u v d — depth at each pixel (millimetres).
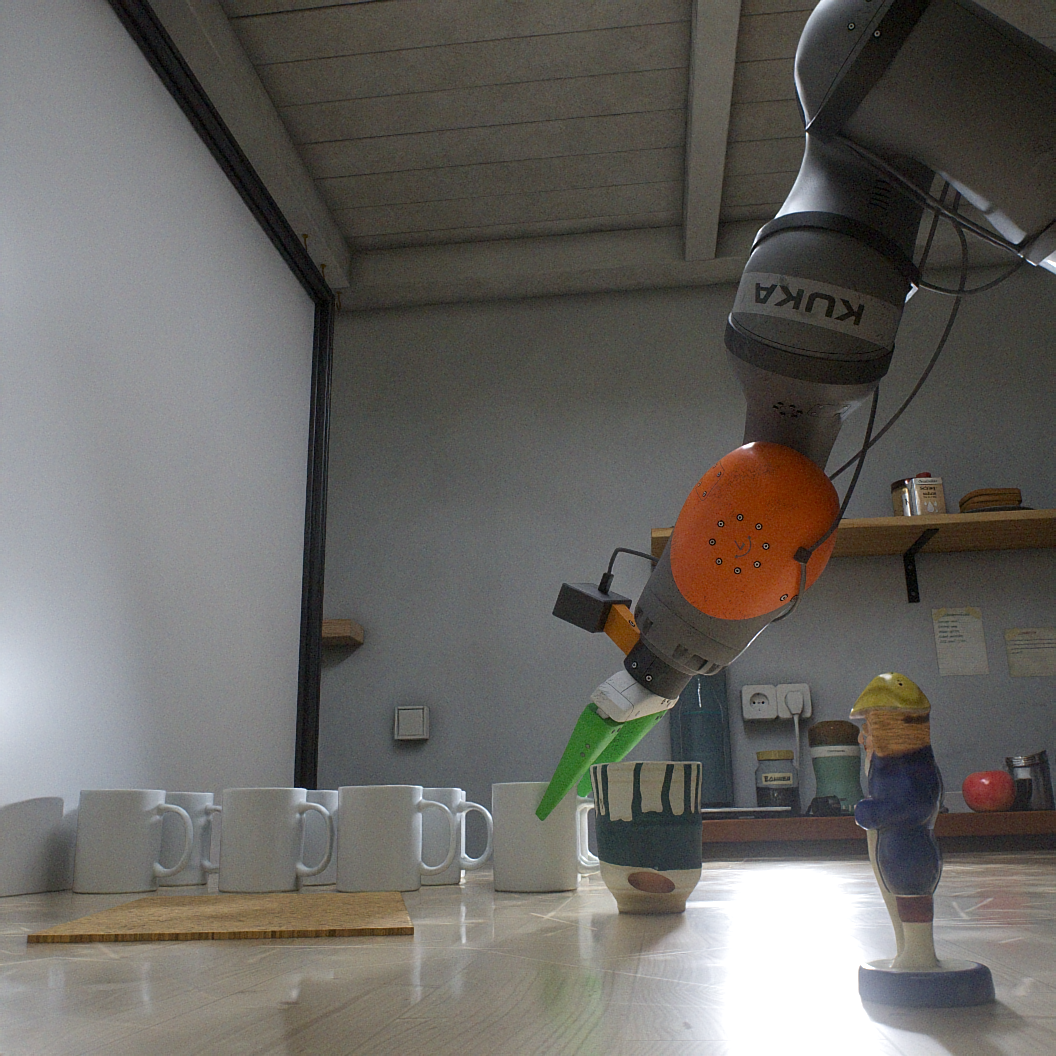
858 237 793
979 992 333
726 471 839
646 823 686
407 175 2233
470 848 2220
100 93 1166
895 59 726
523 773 2250
